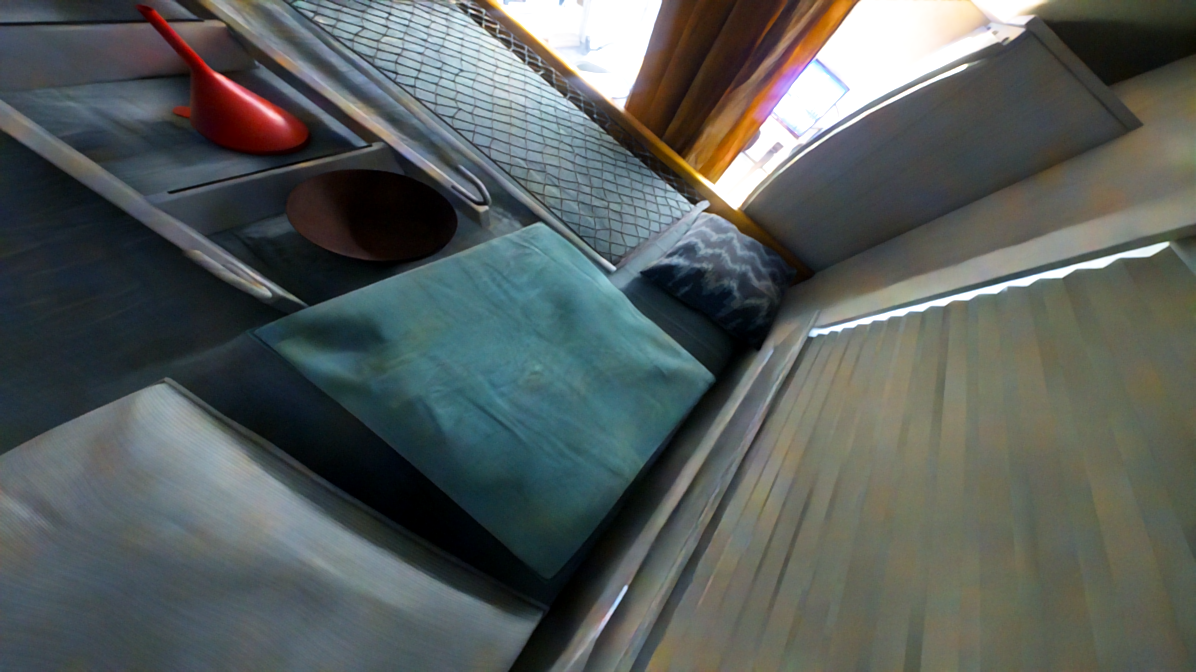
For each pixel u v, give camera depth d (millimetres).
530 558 247
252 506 196
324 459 282
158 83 350
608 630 224
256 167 355
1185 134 280
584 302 351
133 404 206
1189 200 187
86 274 268
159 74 349
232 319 295
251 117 339
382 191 377
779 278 535
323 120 412
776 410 340
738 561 221
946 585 139
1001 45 340
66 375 243
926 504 169
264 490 206
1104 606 108
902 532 166
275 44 430
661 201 621
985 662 114
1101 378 162
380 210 387
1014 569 130
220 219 310
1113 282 199
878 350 299
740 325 499
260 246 326
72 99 312
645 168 611
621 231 514
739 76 499
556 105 611
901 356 271
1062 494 138
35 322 247
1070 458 144
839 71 1389
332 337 261
